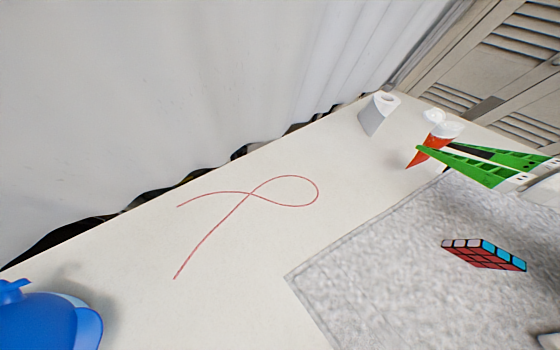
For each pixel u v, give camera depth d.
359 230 0.281
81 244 0.228
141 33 0.120
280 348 0.192
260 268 0.236
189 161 0.286
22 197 0.161
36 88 0.111
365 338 0.203
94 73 0.126
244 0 0.155
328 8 0.218
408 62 0.521
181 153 0.259
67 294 0.198
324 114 1.142
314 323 0.208
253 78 0.231
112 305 0.197
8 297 0.152
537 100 0.759
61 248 0.223
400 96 0.586
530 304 0.245
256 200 0.296
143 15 0.112
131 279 0.213
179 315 0.199
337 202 0.312
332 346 0.195
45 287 0.200
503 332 0.222
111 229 0.243
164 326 0.192
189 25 0.133
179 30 0.128
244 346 0.190
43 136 0.140
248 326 0.200
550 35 0.640
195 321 0.197
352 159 0.381
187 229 0.255
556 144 0.812
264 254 0.247
